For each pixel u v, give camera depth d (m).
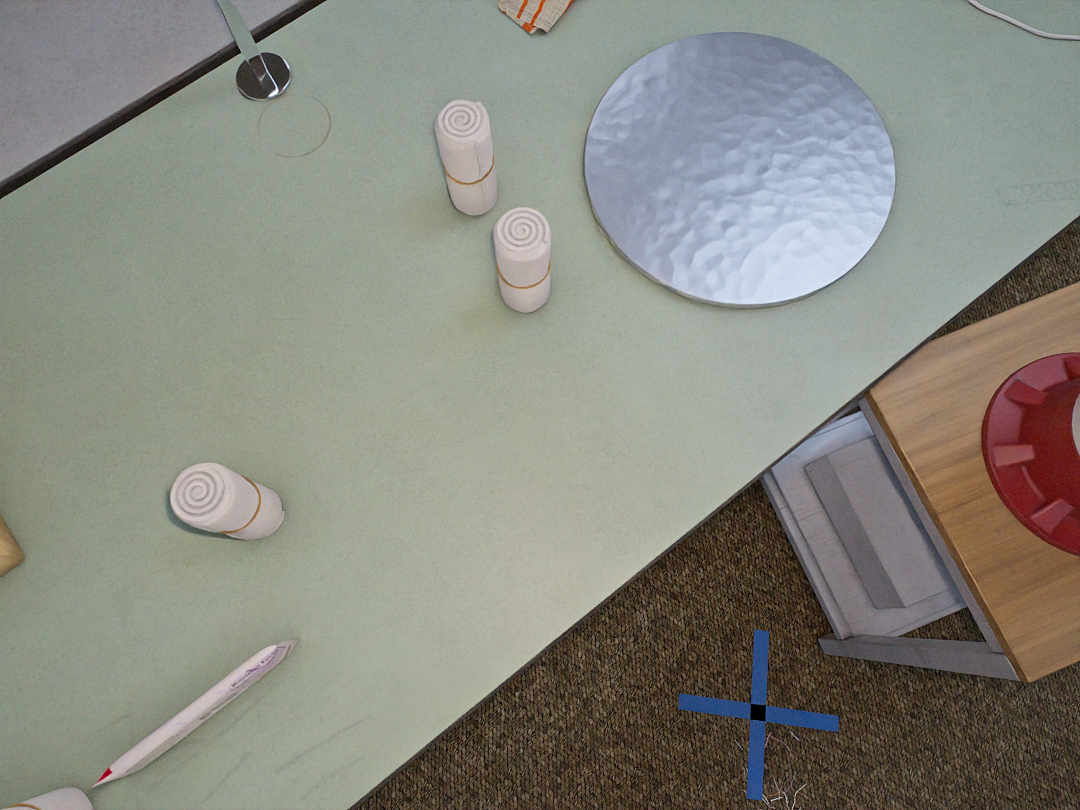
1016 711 1.251
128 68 0.728
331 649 0.584
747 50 0.711
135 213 0.686
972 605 0.775
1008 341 0.819
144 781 0.562
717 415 0.629
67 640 0.589
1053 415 0.739
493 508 0.611
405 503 0.613
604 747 1.245
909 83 0.711
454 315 0.656
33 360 0.650
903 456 0.791
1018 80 0.711
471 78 0.720
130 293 0.666
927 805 1.216
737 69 0.706
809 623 1.292
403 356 0.647
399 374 0.643
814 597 1.303
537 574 0.597
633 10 0.738
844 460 1.112
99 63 0.729
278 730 0.569
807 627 1.290
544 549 0.602
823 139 0.685
